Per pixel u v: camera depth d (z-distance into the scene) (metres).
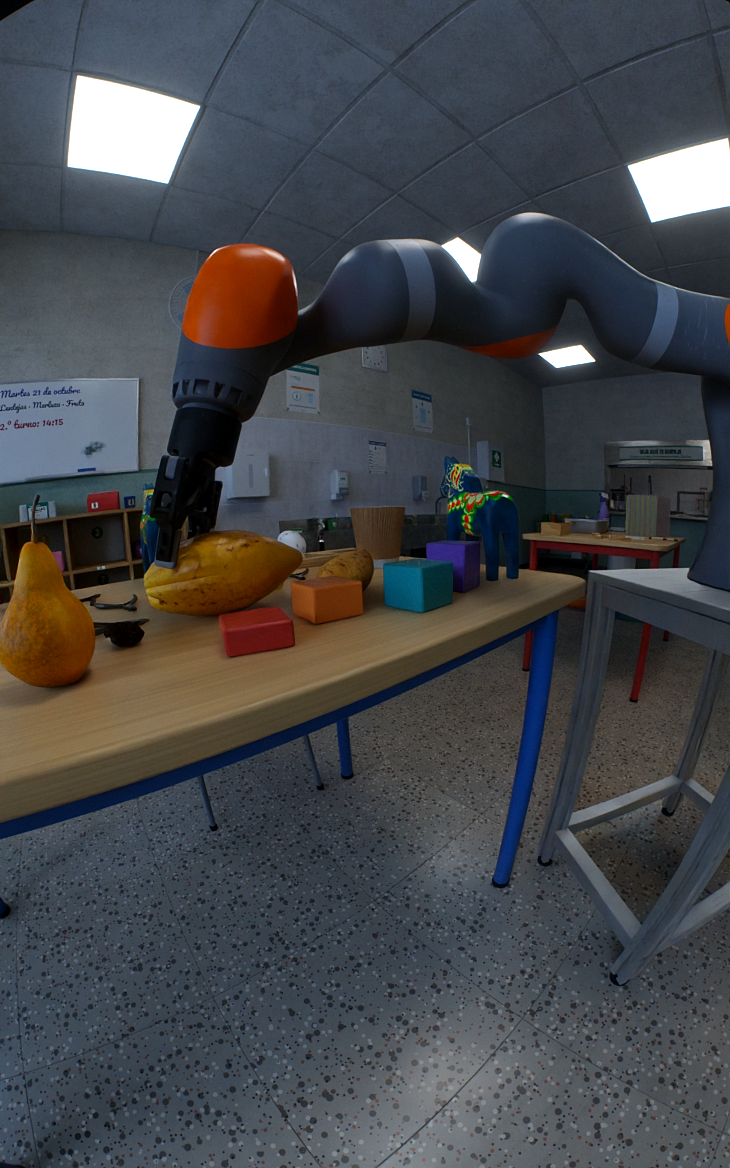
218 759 0.230
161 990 0.422
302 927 0.613
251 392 0.337
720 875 0.556
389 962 0.535
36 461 1.526
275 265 0.283
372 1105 0.272
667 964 0.411
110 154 0.800
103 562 1.875
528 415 4.866
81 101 0.465
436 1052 0.355
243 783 1.090
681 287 1.890
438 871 0.761
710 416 0.439
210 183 1.209
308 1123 0.239
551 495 5.434
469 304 0.364
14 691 0.189
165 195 1.208
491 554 0.516
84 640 0.204
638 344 0.375
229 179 1.212
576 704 0.643
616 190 1.164
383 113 0.885
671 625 0.417
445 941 0.575
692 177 0.866
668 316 0.327
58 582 0.196
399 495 3.447
